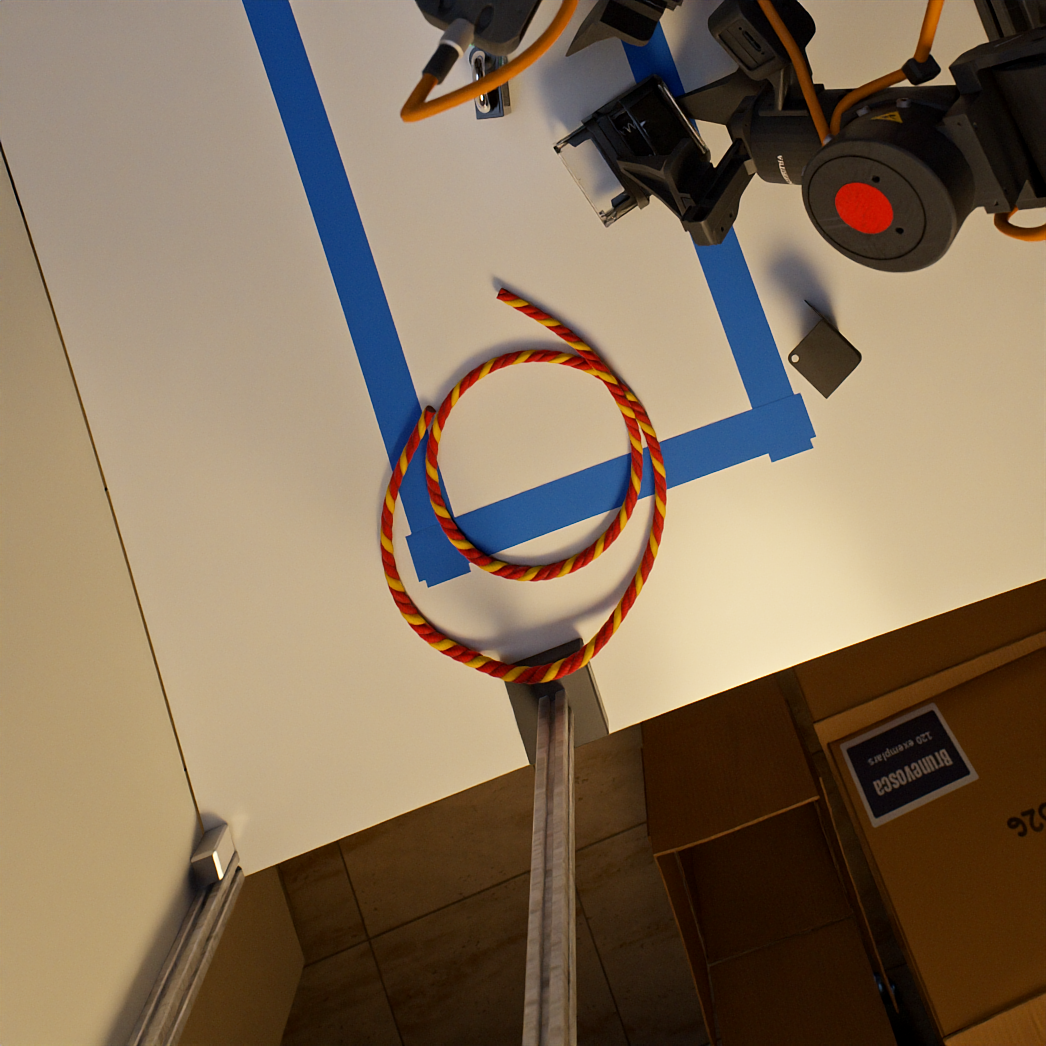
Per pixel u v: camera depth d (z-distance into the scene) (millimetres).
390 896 1166
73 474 466
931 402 490
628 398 481
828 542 486
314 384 489
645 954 1164
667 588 485
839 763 906
